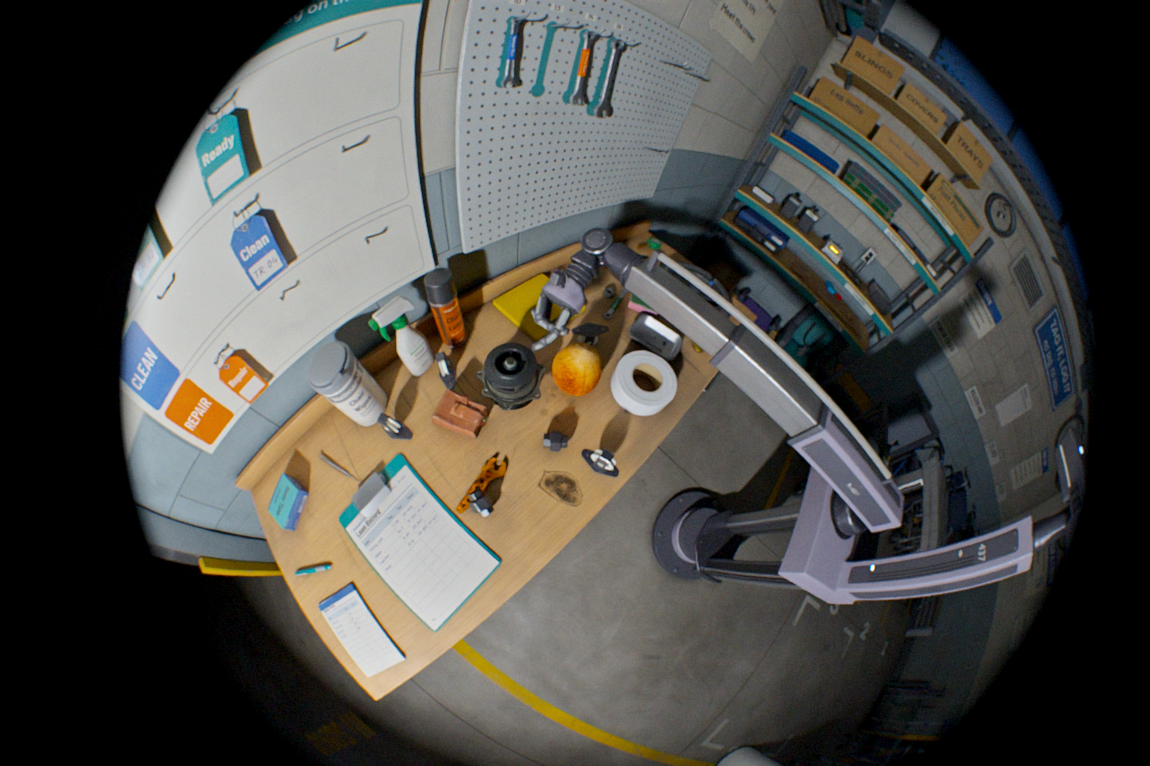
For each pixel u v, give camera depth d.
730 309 0.464
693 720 0.744
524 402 0.605
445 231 0.482
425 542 0.420
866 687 0.752
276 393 0.319
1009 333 0.533
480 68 0.223
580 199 0.703
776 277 1.978
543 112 0.386
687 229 1.520
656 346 0.785
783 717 0.716
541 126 0.416
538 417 0.616
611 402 0.680
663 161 0.799
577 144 0.521
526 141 0.427
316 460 0.405
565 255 0.848
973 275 0.686
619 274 0.539
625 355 0.691
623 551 1.218
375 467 0.457
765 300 2.174
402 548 0.398
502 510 0.502
